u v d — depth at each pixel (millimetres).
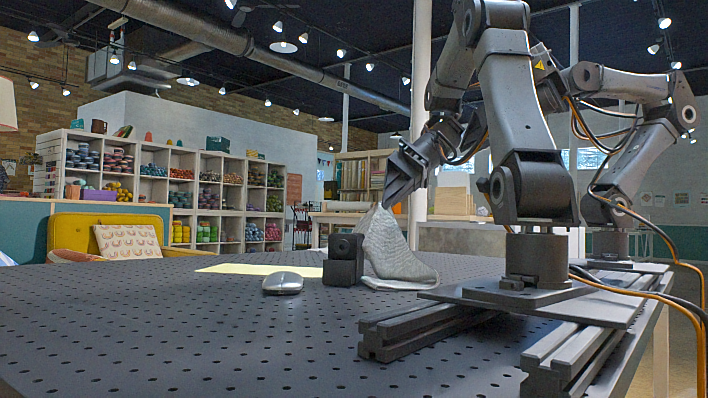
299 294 635
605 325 359
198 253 2830
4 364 314
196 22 6022
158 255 2948
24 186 8462
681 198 11173
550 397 268
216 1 6971
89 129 8705
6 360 323
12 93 2251
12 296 554
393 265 776
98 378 294
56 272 773
